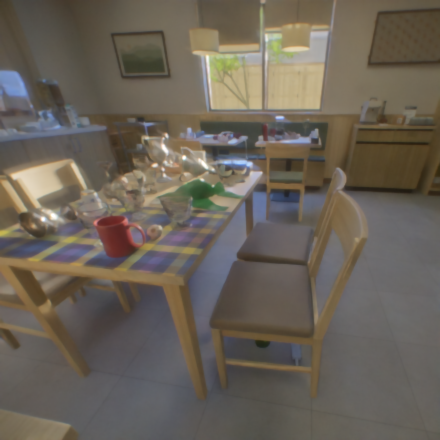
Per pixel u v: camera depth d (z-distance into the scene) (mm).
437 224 2649
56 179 1474
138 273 643
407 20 2904
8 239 798
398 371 1189
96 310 1552
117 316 1507
